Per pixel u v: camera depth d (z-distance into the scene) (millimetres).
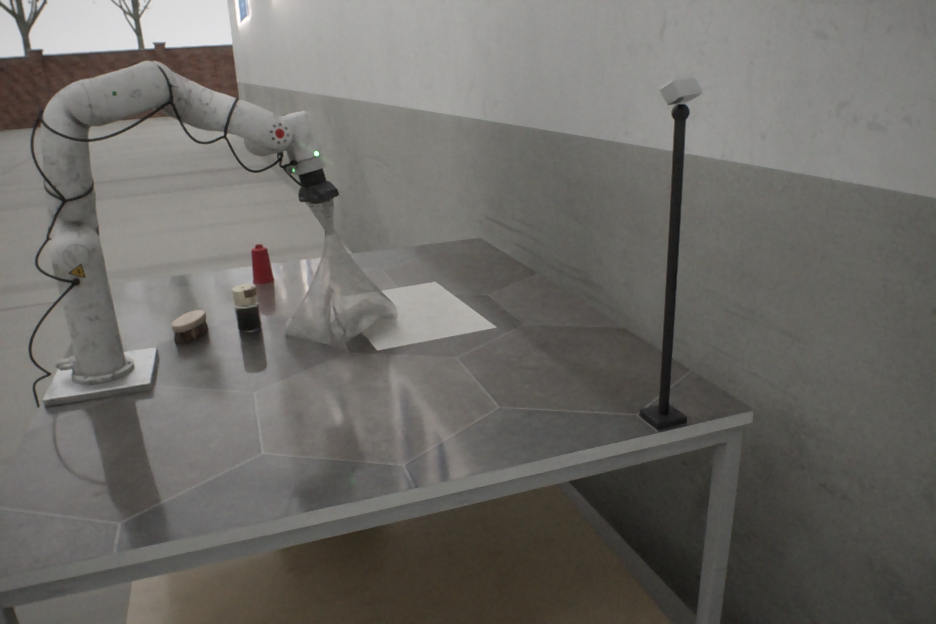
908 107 1079
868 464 1261
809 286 1330
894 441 1201
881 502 1245
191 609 1643
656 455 1225
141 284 2166
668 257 1139
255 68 10663
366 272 2185
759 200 1417
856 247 1215
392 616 1604
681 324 1730
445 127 3102
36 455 1201
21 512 1041
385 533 1894
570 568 1733
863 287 1215
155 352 1584
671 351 1191
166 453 1195
